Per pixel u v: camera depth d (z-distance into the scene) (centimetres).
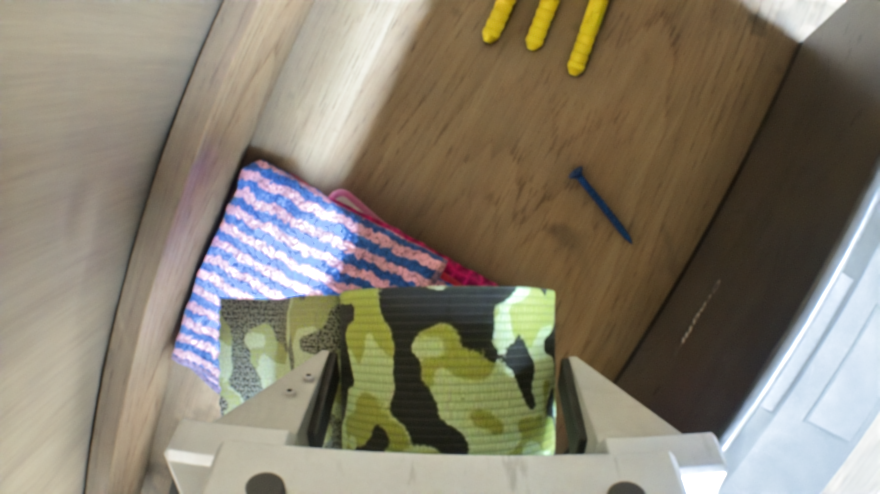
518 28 32.4
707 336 20.3
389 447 13.0
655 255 35.6
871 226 32.7
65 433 28.1
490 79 33.2
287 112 34.2
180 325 37.0
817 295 12.3
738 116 33.0
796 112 23.7
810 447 37.3
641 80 32.8
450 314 13.0
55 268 21.4
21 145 15.7
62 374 25.6
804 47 28.6
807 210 15.6
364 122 34.2
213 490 7.9
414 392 12.9
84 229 22.8
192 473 10.3
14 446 22.0
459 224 35.6
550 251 35.8
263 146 34.8
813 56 24.9
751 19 31.3
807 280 12.9
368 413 13.4
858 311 34.3
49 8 13.9
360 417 13.6
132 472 38.0
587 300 36.5
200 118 26.5
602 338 37.1
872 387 35.8
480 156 34.5
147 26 20.3
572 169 34.4
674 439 10.9
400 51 33.0
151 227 28.1
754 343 14.6
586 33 31.3
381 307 13.4
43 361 23.0
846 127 15.0
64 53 15.8
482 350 13.0
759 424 36.8
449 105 33.7
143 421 36.6
